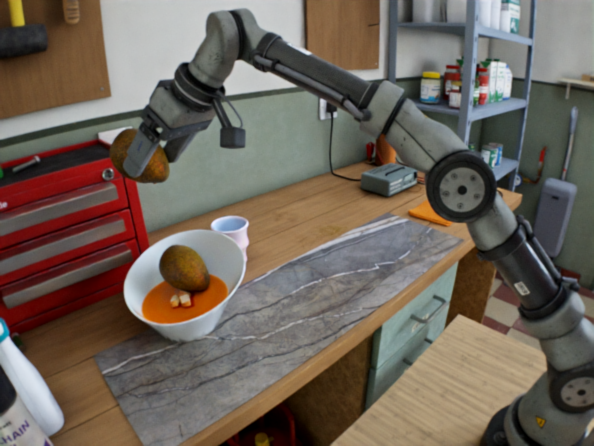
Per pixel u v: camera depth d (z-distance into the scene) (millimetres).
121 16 748
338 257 828
